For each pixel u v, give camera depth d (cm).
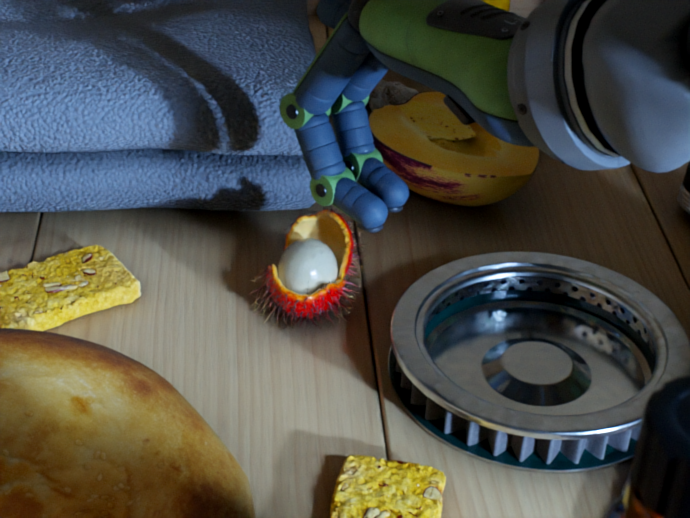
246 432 58.2
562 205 74.4
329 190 60.1
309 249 63.8
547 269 65.5
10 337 55.5
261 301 65.3
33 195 69.5
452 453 57.5
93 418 53.0
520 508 54.9
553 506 55.1
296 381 61.1
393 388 60.7
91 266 66.3
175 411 53.0
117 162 69.8
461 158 70.8
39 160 69.3
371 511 53.1
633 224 73.1
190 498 48.9
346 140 61.0
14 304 63.4
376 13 54.1
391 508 53.3
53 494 51.5
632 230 72.6
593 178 77.0
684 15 45.0
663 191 76.1
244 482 51.1
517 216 73.3
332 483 55.8
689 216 74.0
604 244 71.4
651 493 26.9
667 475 26.4
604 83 44.1
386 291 67.1
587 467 56.8
